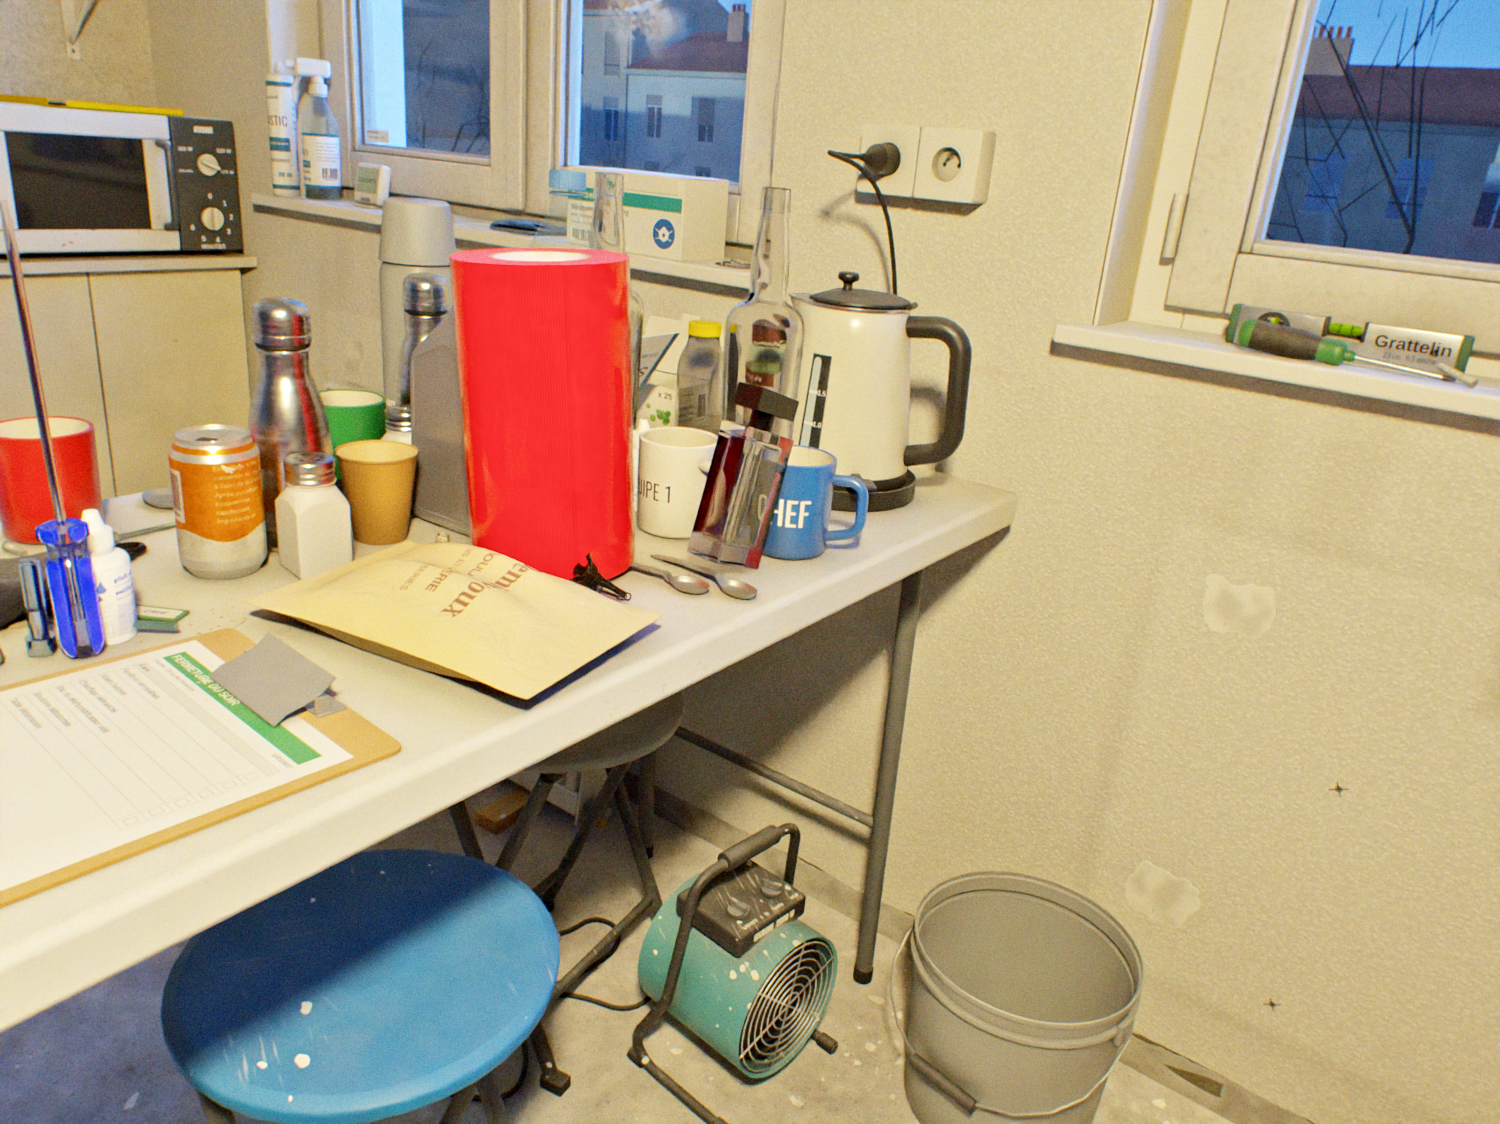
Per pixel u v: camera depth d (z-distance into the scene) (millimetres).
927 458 1211
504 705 731
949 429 1192
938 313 1377
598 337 861
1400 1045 1245
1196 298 1265
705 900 1332
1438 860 1175
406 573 800
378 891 992
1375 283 1155
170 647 763
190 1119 1276
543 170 1840
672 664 835
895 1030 1495
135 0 2283
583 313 846
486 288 833
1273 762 1256
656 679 823
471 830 1303
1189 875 1351
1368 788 1200
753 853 1311
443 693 740
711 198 1579
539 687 718
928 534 1149
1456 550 1096
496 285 829
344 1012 855
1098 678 1362
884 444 1191
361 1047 824
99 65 2263
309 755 649
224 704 697
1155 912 1390
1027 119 1253
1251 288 1228
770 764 1734
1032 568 1381
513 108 1826
